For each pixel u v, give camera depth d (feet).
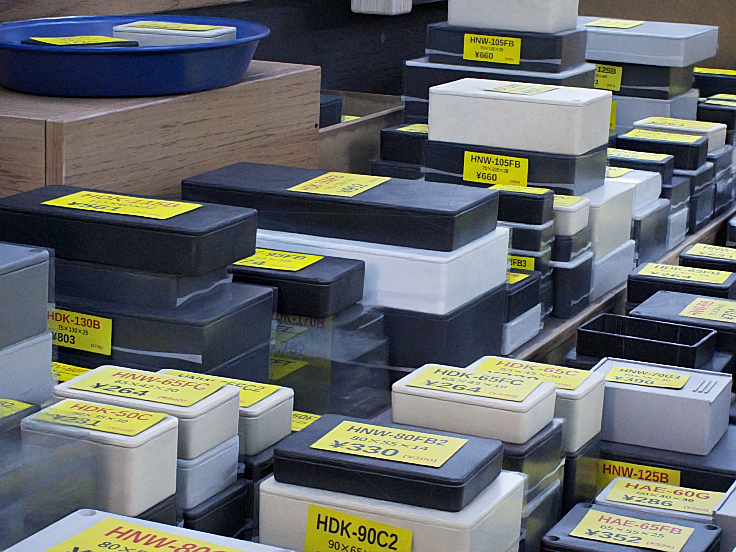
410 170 4.439
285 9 4.948
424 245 3.201
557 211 3.747
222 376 2.831
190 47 3.470
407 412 2.768
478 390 2.755
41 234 2.845
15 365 2.521
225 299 2.877
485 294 3.338
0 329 2.482
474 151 4.001
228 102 3.702
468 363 3.302
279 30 4.932
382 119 4.697
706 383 3.194
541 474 2.767
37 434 2.262
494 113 3.965
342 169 4.512
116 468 2.226
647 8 6.165
